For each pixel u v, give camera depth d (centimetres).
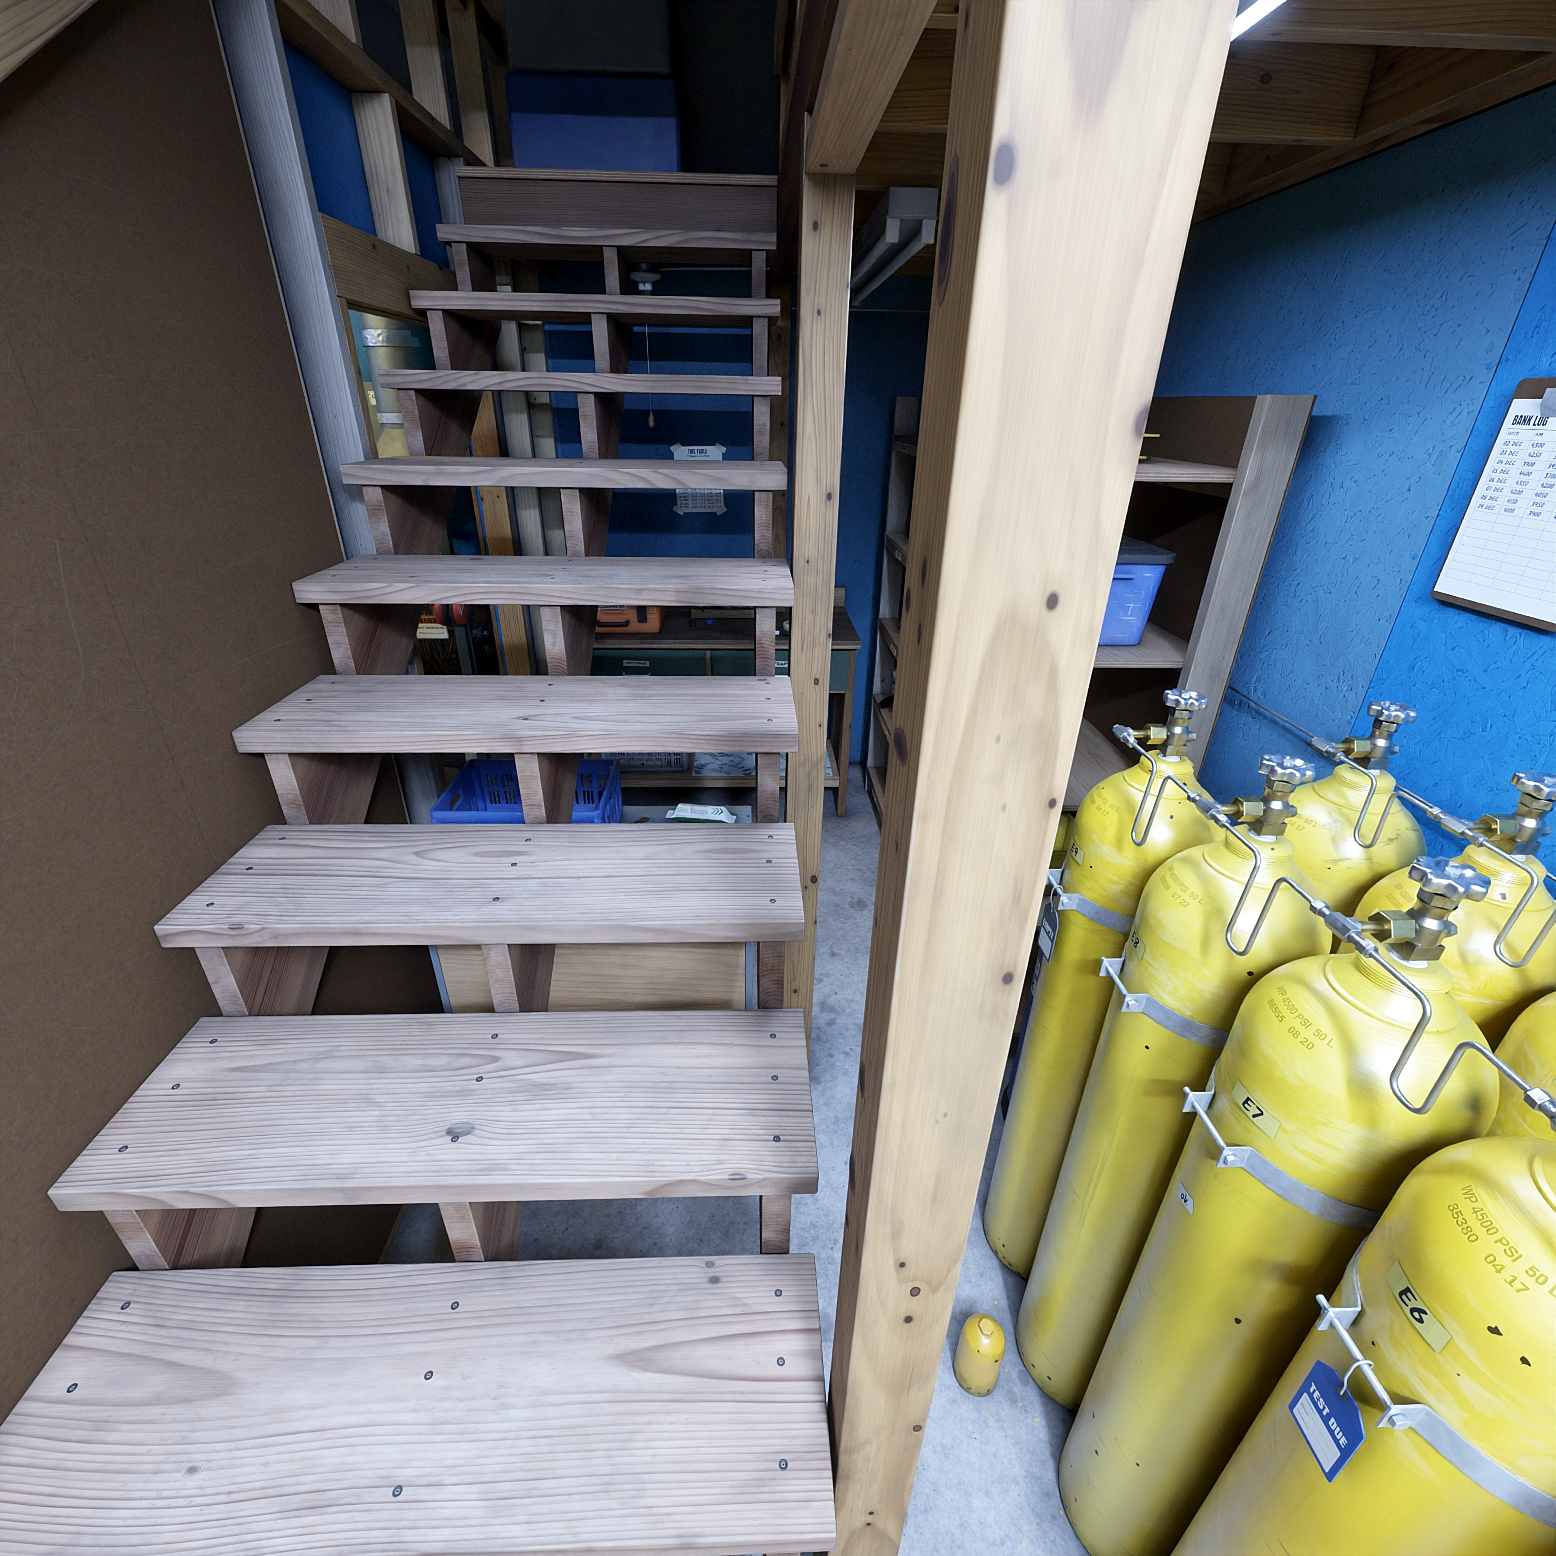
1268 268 164.0
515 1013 114.9
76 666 92.7
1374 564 136.5
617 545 355.0
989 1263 173.9
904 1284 65.5
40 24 84.0
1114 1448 117.6
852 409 332.0
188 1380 86.8
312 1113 98.4
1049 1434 145.1
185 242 110.9
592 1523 76.3
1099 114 29.3
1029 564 37.2
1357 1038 76.2
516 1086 102.7
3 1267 83.4
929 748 41.7
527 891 112.9
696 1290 96.4
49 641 89.1
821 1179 192.0
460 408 199.4
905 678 45.7
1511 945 92.2
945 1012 50.8
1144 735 119.1
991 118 29.5
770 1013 115.8
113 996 98.0
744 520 351.9
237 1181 89.7
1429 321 125.4
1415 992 67.0
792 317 315.2
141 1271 97.5
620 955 180.7
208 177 115.7
